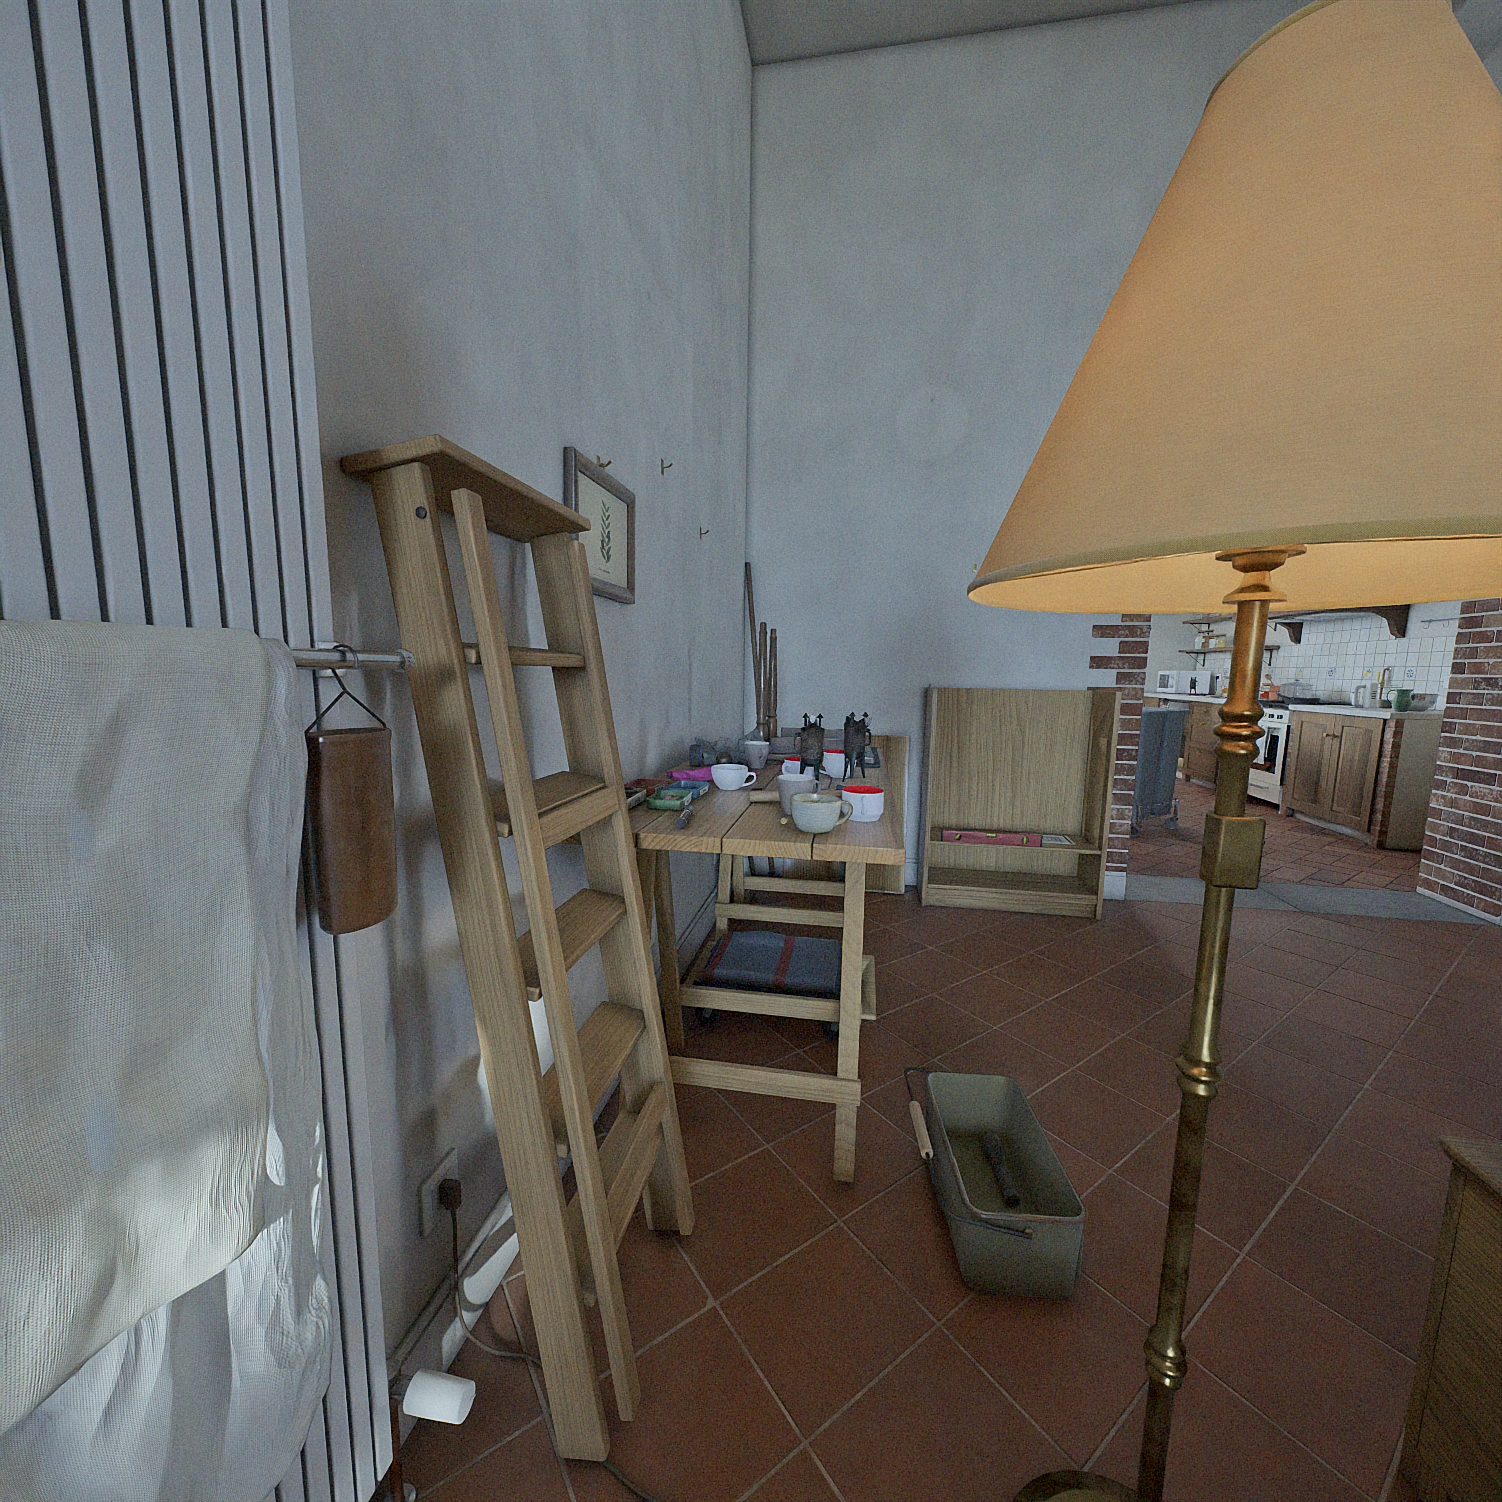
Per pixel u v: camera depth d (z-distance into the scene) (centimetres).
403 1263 92.4
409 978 91.4
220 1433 49.9
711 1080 144.3
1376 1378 102.2
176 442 49.8
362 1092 71.2
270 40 56.1
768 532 325.5
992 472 304.0
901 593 318.2
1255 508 39.3
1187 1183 65.3
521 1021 82.3
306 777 54.4
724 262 260.3
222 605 54.2
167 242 48.5
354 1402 71.8
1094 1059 185.8
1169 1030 201.5
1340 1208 135.0
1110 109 277.3
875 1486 87.8
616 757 113.3
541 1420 94.9
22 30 40.0
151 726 42.0
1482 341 37.1
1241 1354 105.5
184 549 50.9
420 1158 95.2
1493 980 238.3
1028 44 279.4
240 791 47.9
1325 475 37.9
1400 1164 147.4
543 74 117.9
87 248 43.6
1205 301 45.8
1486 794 299.9
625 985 121.1
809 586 325.4
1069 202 284.4
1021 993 223.4
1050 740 313.1
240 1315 50.5
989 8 271.4
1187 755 665.7
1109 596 82.2
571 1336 87.0
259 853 49.8
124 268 45.8
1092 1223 130.3
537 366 119.7
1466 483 35.2
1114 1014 210.5
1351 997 223.9
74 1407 39.3
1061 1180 122.0
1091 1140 153.5
